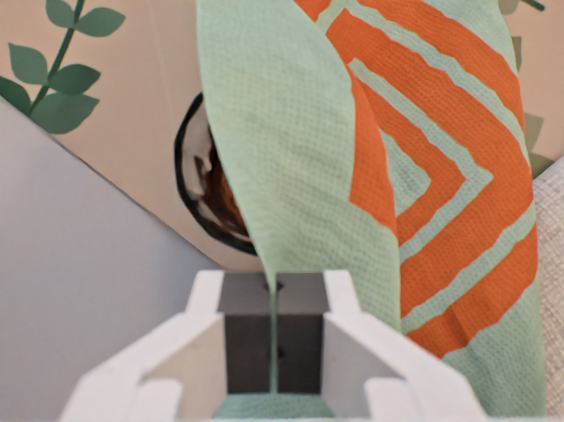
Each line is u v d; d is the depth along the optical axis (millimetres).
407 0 199
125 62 204
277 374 85
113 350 192
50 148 201
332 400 83
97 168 199
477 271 167
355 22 204
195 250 196
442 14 193
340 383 79
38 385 190
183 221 196
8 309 194
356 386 75
